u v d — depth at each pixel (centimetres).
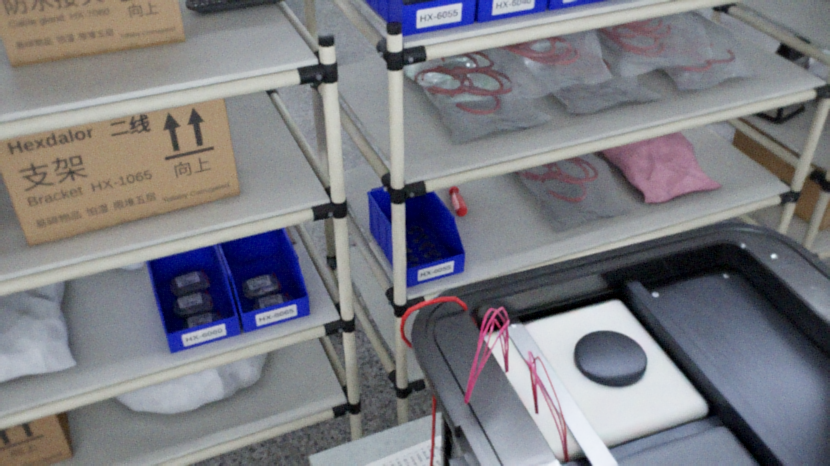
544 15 157.3
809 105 257.0
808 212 252.0
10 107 128.2
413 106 190.7
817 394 94.5
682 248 109.6
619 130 181.3
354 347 185.4
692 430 92.4
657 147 218.3
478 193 218.1
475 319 102.3
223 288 185.9
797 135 242.0
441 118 186.0
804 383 95.9
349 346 184.5
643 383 96.3
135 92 132.5
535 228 205.3
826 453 87.8
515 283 104.5
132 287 187.8
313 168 172.0
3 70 139.0
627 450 90.2
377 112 188.4
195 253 187.7
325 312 180.6
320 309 181.4
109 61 141.6
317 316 179.5
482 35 152.9
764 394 94.5
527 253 197.2
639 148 217.0
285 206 158.1
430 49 148.9
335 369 206.7
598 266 106.6
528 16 156.9
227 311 180.4
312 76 141.8
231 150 154.9
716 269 112.9
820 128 207.5
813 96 199.1
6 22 135.6
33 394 161.7
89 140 141.8
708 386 94.4
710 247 110.9
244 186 163.8
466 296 102.5
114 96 131.5
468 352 94.1
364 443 149.1
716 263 113.3
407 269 183.2
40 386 163.4
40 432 175.2
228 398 197.2
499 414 86.7
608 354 98.5
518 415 86.6
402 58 147.2
